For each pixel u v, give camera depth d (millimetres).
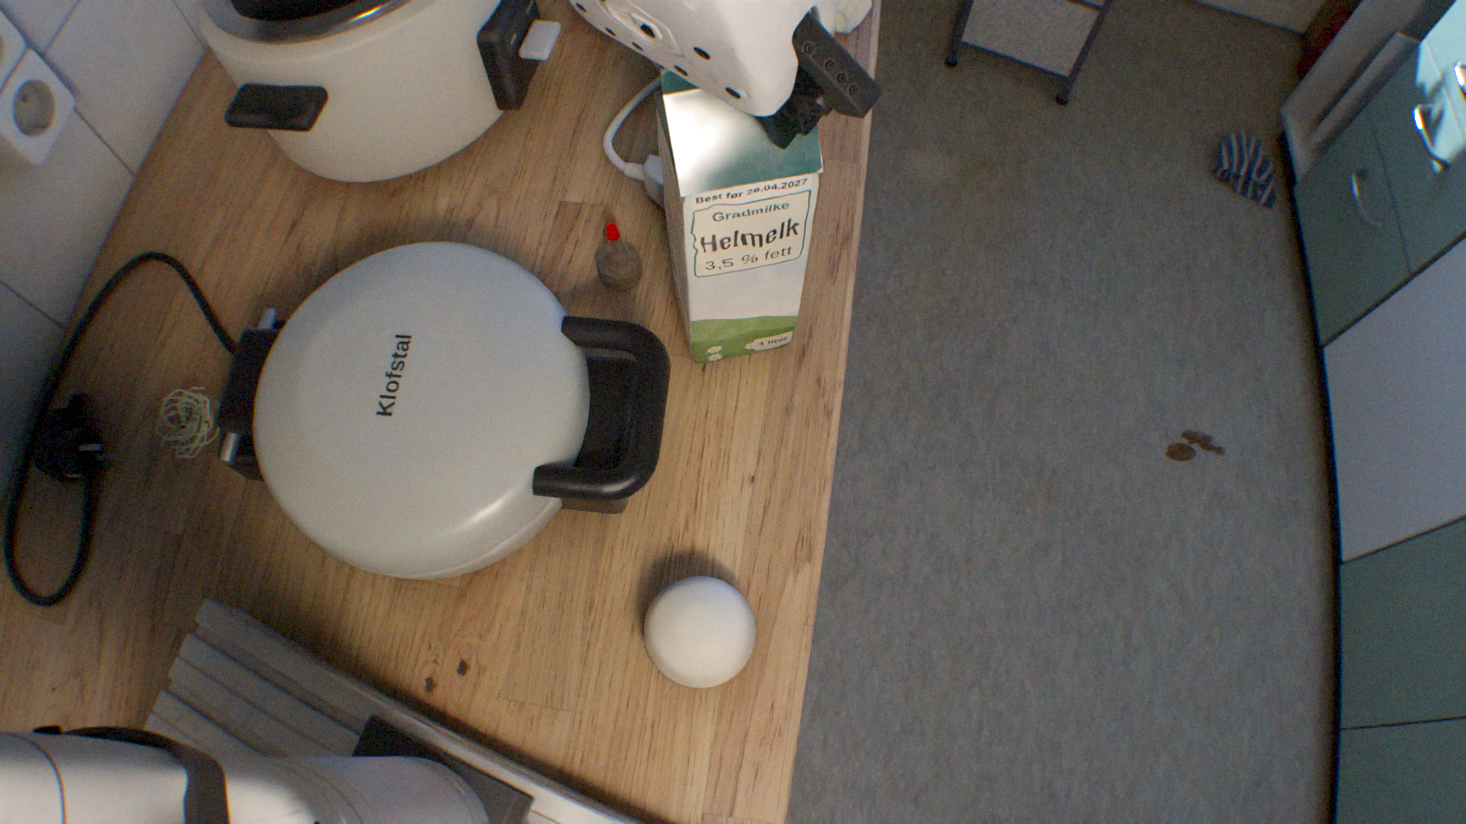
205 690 443
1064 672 1372
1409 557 1132
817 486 530
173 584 503
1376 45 1391
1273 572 1427
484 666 492
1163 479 1482
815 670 1373
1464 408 1041
